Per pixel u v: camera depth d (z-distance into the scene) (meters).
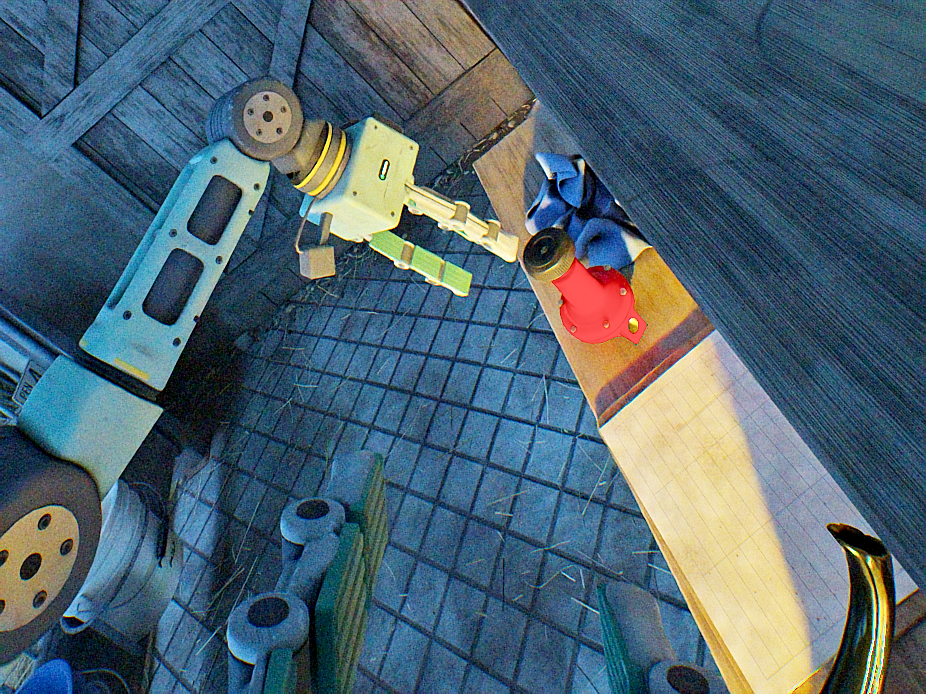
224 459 2.533
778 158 0.235
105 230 2.796
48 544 0.488
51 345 2.415
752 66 0.269
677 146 0.265
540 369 1.913
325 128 0.672
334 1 2.553
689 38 0.301
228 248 0.597
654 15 0.327
